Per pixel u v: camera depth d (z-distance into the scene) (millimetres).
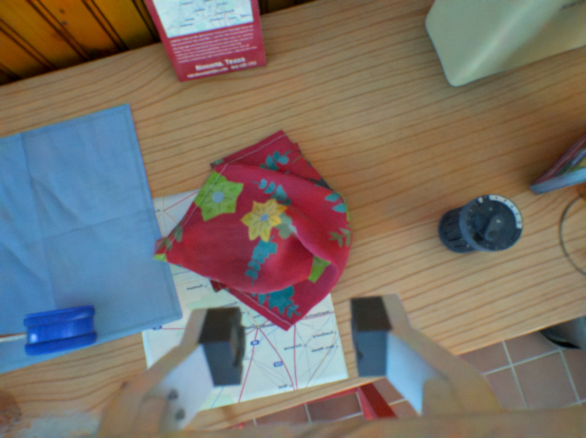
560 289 403
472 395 79
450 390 81
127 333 395
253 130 426
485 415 68
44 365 392
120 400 87
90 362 392
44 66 453
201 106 430
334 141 425
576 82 435
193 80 434
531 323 398
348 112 429
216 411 386
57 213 412
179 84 433
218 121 428
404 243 409
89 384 390
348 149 423
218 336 104
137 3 402
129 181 417
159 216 413
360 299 112
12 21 377
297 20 444
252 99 431
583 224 413
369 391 891
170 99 431
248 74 435
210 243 401
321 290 393
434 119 428
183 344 103
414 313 400
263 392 388
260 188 411
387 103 431
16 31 391
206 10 365
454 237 376
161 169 420
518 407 1126
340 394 1001
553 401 1128
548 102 431
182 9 360
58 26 401
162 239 401
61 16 388
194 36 386
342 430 68
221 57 415
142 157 422
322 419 1121
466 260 407
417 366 93
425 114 429
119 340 395
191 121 428
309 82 434
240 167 410
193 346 101
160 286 402
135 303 399
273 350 394
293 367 391
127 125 426
